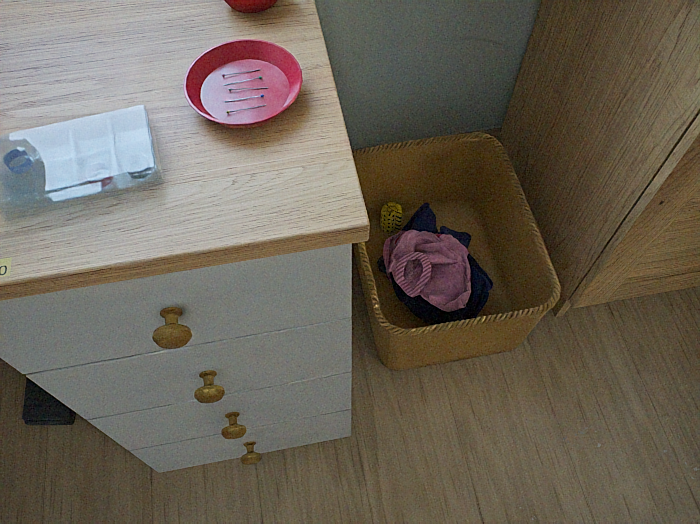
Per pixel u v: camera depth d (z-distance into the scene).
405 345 1.056
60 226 0.472
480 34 1.161
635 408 1.169
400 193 1.334
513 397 1.181
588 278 1.094
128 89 0.544
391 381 1.198
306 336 0.663
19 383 1.200
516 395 1.183
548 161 1.173
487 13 1.122
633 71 0.858
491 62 1.229
